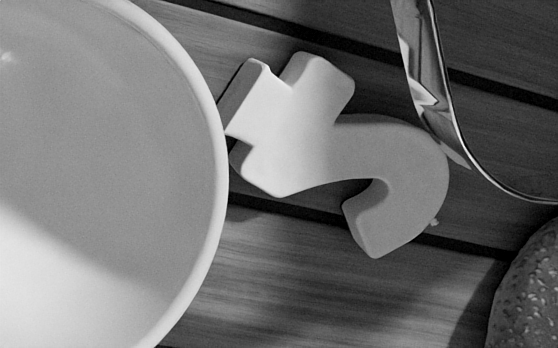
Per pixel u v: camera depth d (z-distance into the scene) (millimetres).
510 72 382
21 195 334
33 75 321
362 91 368
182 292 301
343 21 356
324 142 355
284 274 386
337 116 353
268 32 351
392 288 402
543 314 394
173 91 295
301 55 349
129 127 321
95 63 314
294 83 345
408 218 376
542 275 394
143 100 312
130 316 312
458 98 380
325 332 400
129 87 313
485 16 371
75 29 307
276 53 354
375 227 373
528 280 396
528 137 395
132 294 317
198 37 344
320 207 380
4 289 331
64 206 334
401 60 369
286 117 348
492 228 405
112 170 328
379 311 404
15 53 316
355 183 381
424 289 406
